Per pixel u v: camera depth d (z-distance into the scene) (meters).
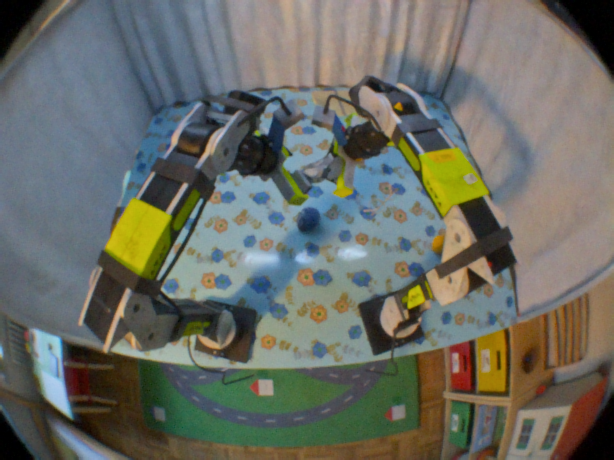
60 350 0.832
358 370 1.299
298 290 0.708
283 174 0.442
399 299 0.492
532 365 0.637
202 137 0.297
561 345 0.547
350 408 1.210
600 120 0.165
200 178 0.290
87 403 1.106
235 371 1.305
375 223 0.783
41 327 0.349
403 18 0.715
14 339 0.642
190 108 1.029
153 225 0.263
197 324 0.413
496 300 0.668
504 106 0.622
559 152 0.414
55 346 0.834
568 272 0.416
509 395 0.629
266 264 0.738
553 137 0.422
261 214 0.801
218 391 1.253
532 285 0.589
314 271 0.728
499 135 0.703
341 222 0.786
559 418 0.258
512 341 0.712
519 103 0.542
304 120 0.962
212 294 0.705
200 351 0.626
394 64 0.940
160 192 0.282
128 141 0.879
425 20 0.698
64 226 0.523
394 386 1.247
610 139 0.141
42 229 0.429
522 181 0.615
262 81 1.025
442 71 0.928
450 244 0.289
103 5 0.377
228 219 0.797
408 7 0.656
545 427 0.318
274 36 0.822
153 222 0.264
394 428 1.134
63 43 0.291
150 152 0.931
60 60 0.331
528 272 0.624
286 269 0.732
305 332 0.662
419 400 1.204
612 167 0.168
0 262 0.231
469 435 0.948
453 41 0.748
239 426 1.166
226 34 0.787
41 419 0.519
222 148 0.309
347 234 0.770
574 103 0.267
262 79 1.014
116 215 1.727
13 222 0.301
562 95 0.317
